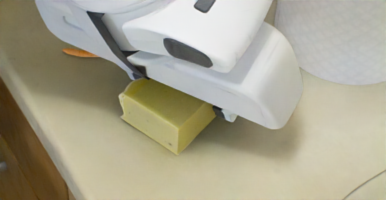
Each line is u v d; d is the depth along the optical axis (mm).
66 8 667
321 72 772
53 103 749
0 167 1023
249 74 614
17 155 945
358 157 728
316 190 707
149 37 577
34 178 912
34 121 751
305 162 723
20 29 798
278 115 644
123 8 558
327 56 756
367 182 714
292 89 650
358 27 724
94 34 598
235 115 730
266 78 619
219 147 728
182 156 721
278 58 624
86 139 728
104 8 559
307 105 759
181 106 710
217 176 711
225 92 650
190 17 570
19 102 774
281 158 724
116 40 592
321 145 734
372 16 714
